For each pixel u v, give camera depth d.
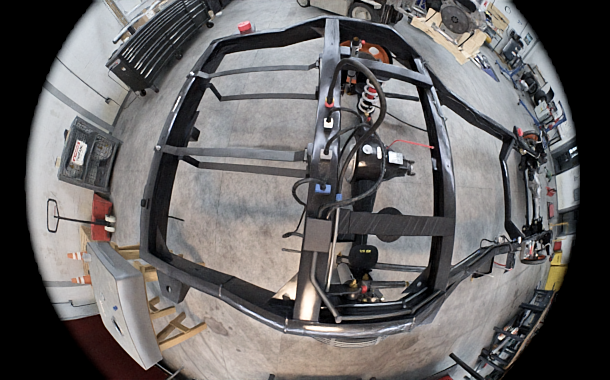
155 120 1.541
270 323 0.368
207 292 0.466
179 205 1.276
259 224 1.200
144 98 1.709
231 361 0.926
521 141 0.684
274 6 1.983
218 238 1.196
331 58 0.517
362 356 0.892
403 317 0.337
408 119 1.299
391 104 1.340
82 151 0.795
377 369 0.824
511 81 1.458
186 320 1.037
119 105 1.602
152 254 0.509
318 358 0.922
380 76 0.651
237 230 1.201
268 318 0.375
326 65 0.509
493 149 1.169
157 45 1.207
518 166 0.998
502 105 1.294
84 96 0.756
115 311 0.321
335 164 0.431
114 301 0.336
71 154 0.768
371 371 0.824
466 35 0.682
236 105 1.440
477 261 0.603
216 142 1.370
